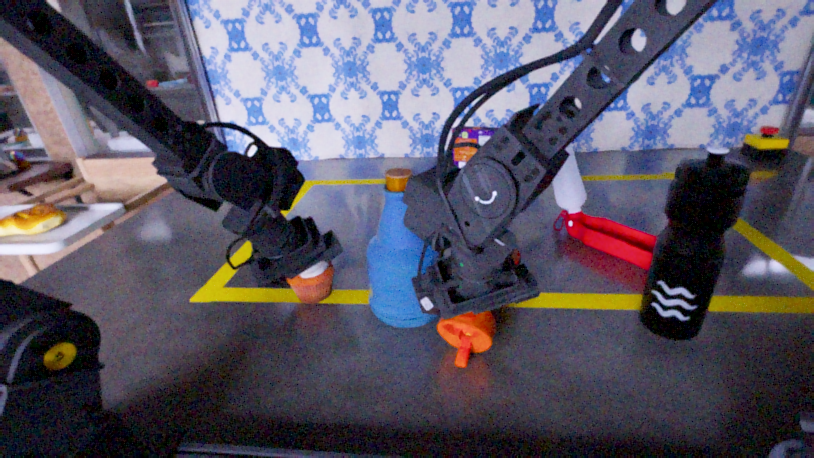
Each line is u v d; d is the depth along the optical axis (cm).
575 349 52.1
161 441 41.0
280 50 120.5
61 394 31.8
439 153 32.8
